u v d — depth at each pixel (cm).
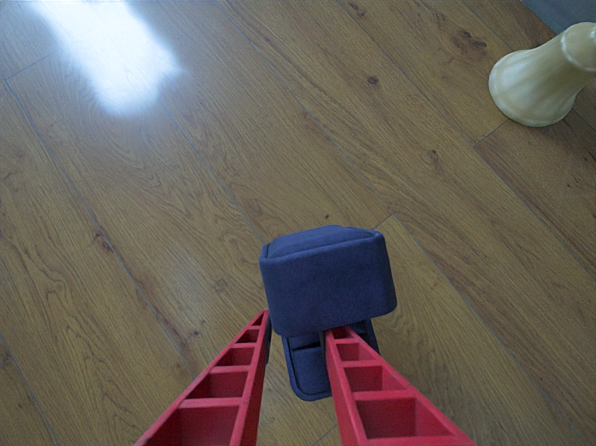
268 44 25.5
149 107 24.1
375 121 24.2
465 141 23.9
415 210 22.7
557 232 22.5
